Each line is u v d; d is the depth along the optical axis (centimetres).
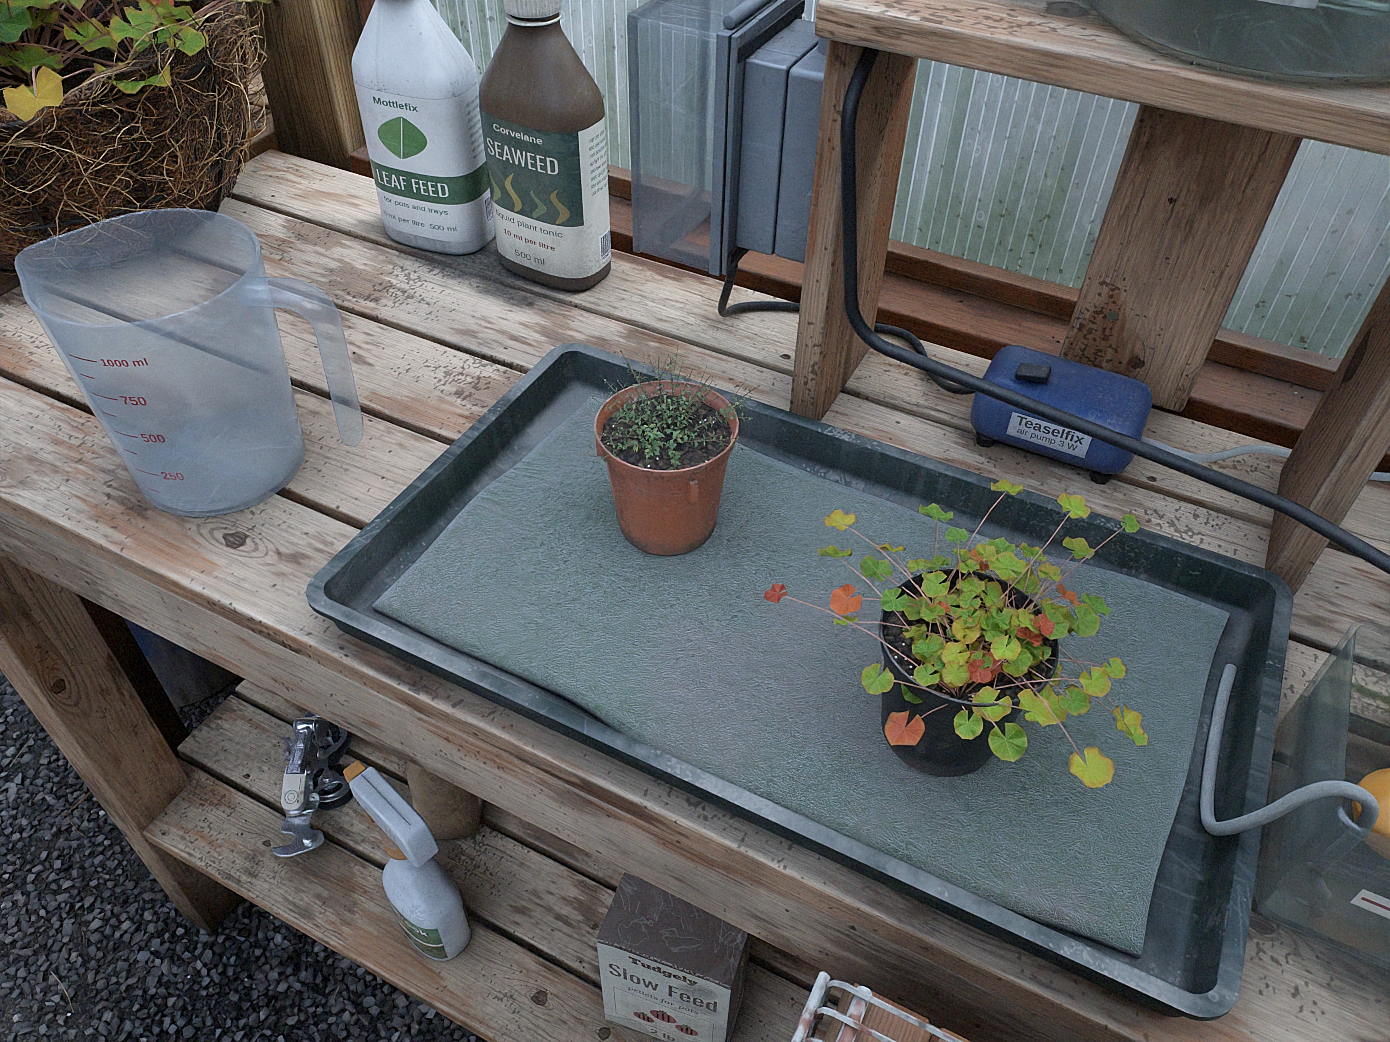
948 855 47.8
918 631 46.4
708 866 51.6
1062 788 50.5
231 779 111.6
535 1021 94.6
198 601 60.3
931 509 51.1
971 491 62.7
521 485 64.6
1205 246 64.6
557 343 76.8
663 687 54.1
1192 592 59.6
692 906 84.4
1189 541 63.7
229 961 121.7
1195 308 67.3
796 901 49.6
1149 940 45.7
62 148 71.7
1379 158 65.6
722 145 60.0
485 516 62.7
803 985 98.5
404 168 80.3
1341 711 45.9
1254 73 44.1
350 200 91.2
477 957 98.6
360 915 101.2
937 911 46.9
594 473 64.5
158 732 104.2
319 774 110.7
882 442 64.8
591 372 71.4
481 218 83.7
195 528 62.7
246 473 66.6
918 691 45.8
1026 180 76.7
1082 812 49.6
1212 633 57.4
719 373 74.7
